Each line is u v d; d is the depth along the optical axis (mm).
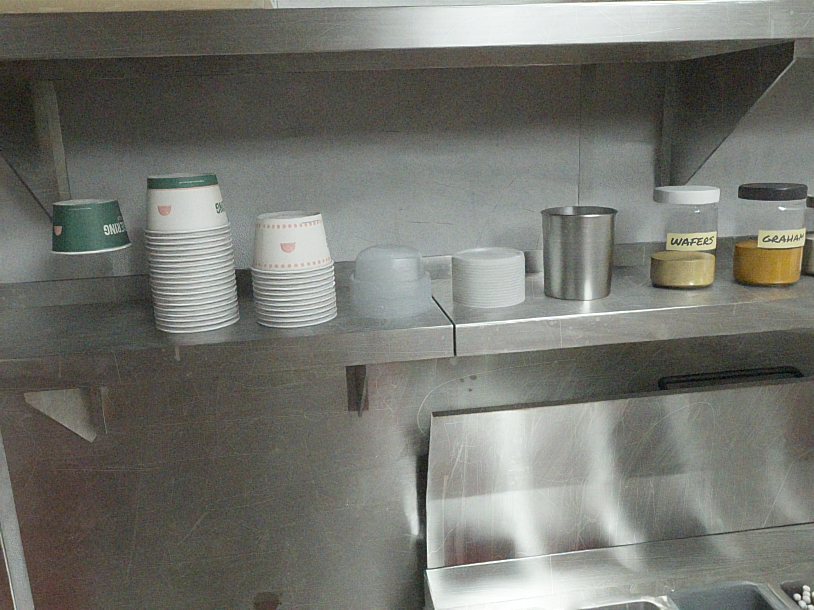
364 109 1032
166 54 692
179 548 1137
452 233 1093
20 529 1093
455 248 1099
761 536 1236
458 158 1068
